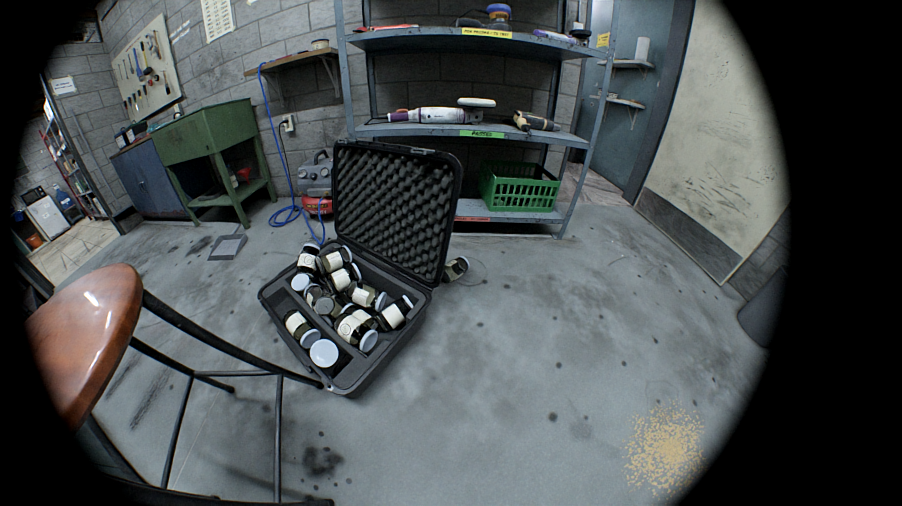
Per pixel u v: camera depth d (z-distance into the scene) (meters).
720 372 0.287
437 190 0.599
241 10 0.871
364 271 0.867
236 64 1.097
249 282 0.941
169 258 1.089
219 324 0.726
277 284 0.754
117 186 1.298
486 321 0.746
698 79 0.569
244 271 1.005
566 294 0.790
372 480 0.350
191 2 0.773
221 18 0.884
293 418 0.474
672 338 0.481
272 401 0.508
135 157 1.117
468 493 0.309
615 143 1.670
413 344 0.696
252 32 0.971
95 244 1.277
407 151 0.607
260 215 1.505
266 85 1.198
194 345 0.623
